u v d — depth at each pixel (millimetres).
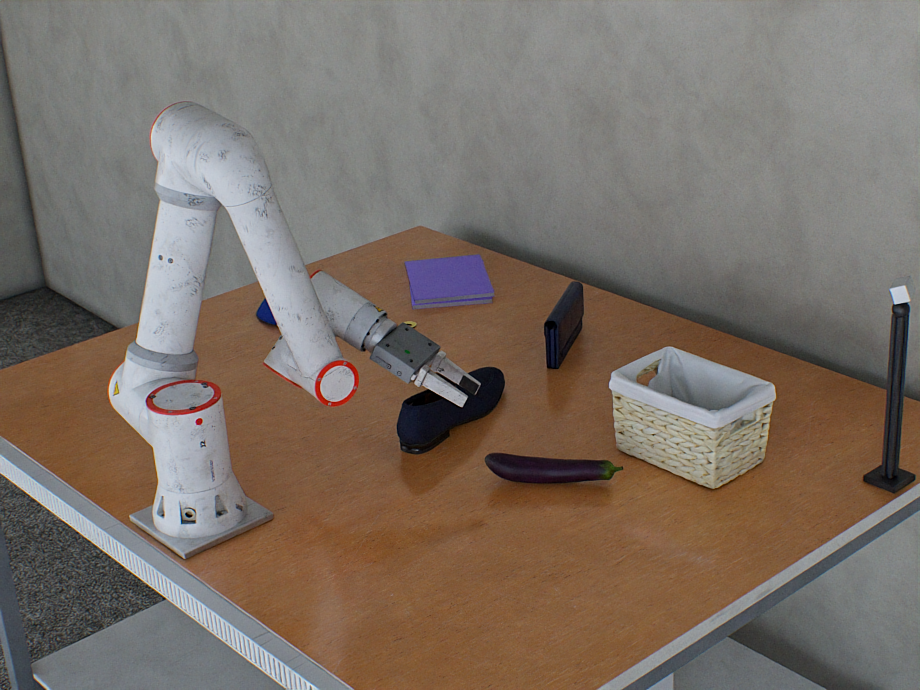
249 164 2256
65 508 2534
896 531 2897
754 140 2868
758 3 2760
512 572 2263
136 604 3847
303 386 2475
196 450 2331
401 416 2596
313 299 2387
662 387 2595
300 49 3976
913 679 2983
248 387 2885
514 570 2267
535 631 2124
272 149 4243
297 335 2396
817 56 2695
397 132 3755
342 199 4044
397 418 2737
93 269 5470
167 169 2345
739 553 2279
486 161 3517
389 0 3613
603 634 2110
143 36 4625
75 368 3002
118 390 2463
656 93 3028
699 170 3003
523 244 3507
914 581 2901
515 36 3303
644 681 2087
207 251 2410
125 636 3318
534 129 3350
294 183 4209
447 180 3657
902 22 2538
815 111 2736
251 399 2837
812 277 2863
